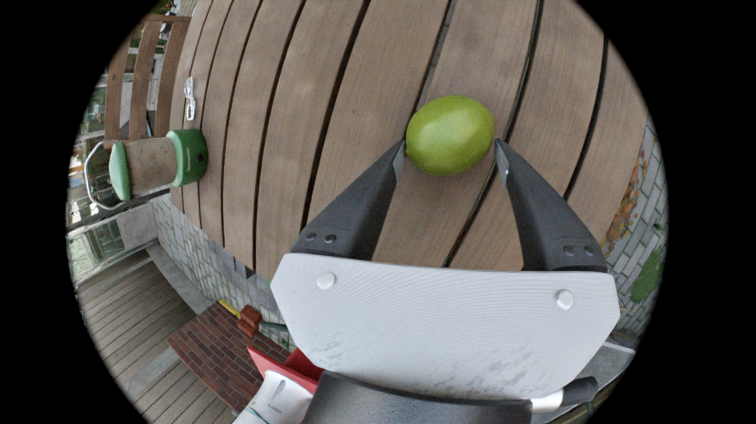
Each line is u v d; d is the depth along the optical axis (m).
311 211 0.246
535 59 0.118
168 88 0.402
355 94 0.186
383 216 0.114
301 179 0.236
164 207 1.954
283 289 0.063
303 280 0.063
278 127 0.224
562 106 0.123
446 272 0.054
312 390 0.360
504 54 0.128
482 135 0.117
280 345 1.858
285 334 1.723
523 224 0.080
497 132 0.157
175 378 1.155
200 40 0.218
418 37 0.148
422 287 0.052
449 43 0.141
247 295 1.715
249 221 0.291
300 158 0.228
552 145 0.140
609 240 0.634
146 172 0.188
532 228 0.070
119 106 0.298
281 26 0.178
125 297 1.472
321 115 0.204
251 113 0.230
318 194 0.235
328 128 0.207
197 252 1.869
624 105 0.088
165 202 1.901
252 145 0.245
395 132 0.187
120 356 0.900
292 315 0.055
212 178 0.295
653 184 0.422
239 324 1.639
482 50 0.134
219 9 0.187
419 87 0.166
